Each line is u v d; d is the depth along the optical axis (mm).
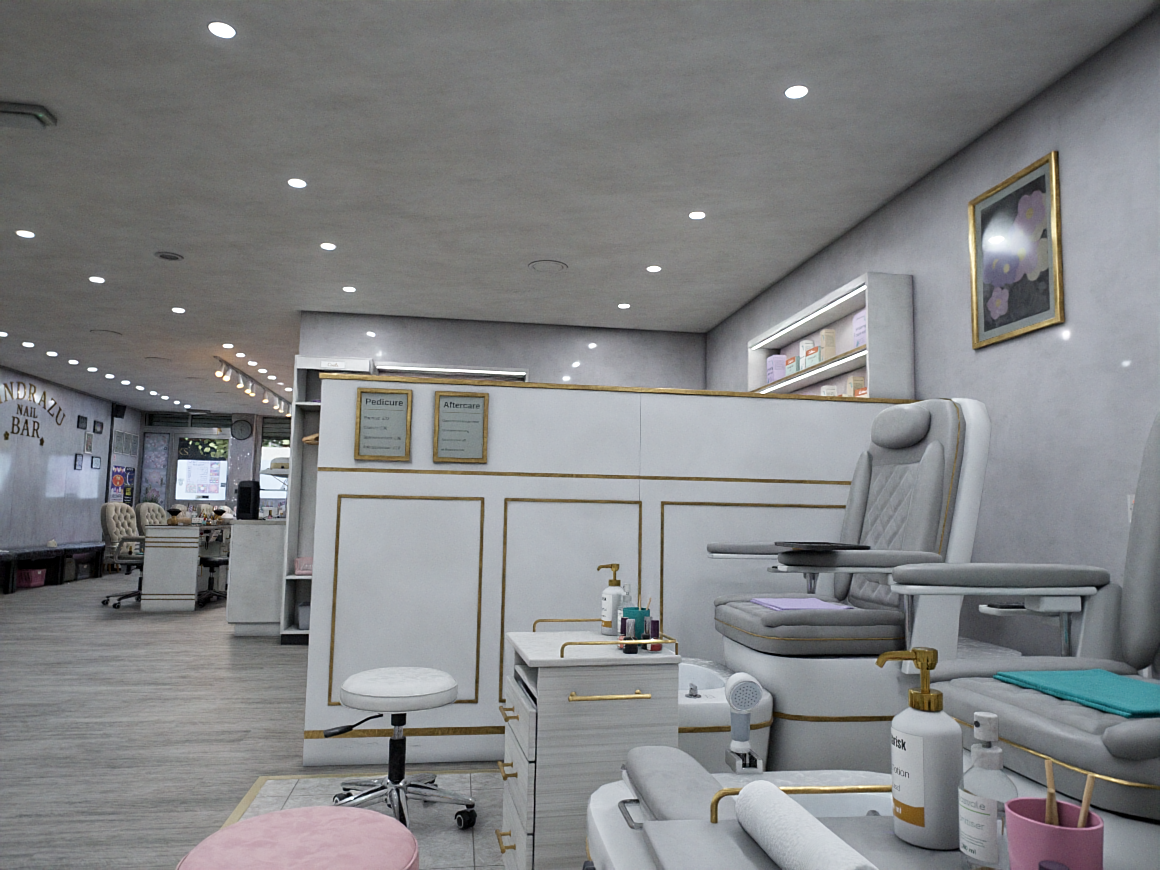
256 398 11068
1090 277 2559
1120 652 1751
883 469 2835
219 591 7788
